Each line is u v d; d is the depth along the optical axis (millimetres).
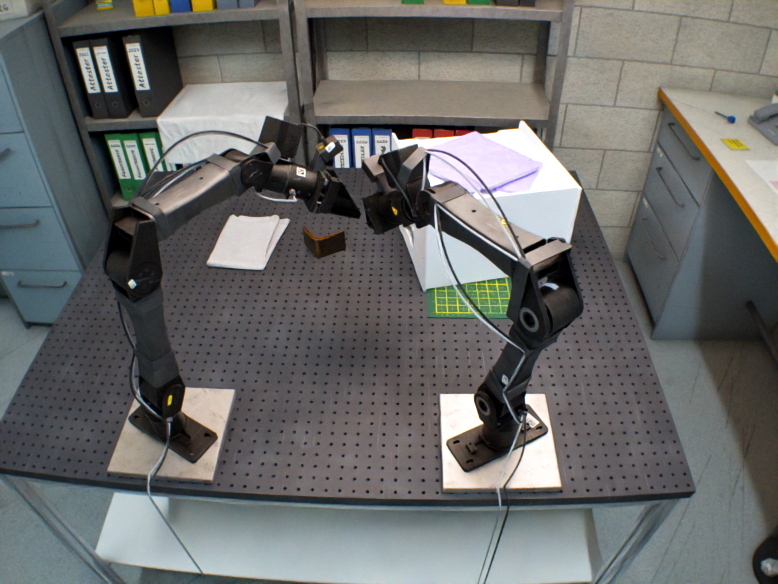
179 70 2192
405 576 1435
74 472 1037
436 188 908
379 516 1568
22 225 2006
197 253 1546
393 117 1981
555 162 1395
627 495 991
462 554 1477
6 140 1798
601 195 2523
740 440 1955
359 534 1527
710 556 1634
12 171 1884
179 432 1085
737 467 1870
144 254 840
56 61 1891
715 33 1988
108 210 2305
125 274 835
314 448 1087
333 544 1505
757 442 1941
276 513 1575
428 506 1047
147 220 826
